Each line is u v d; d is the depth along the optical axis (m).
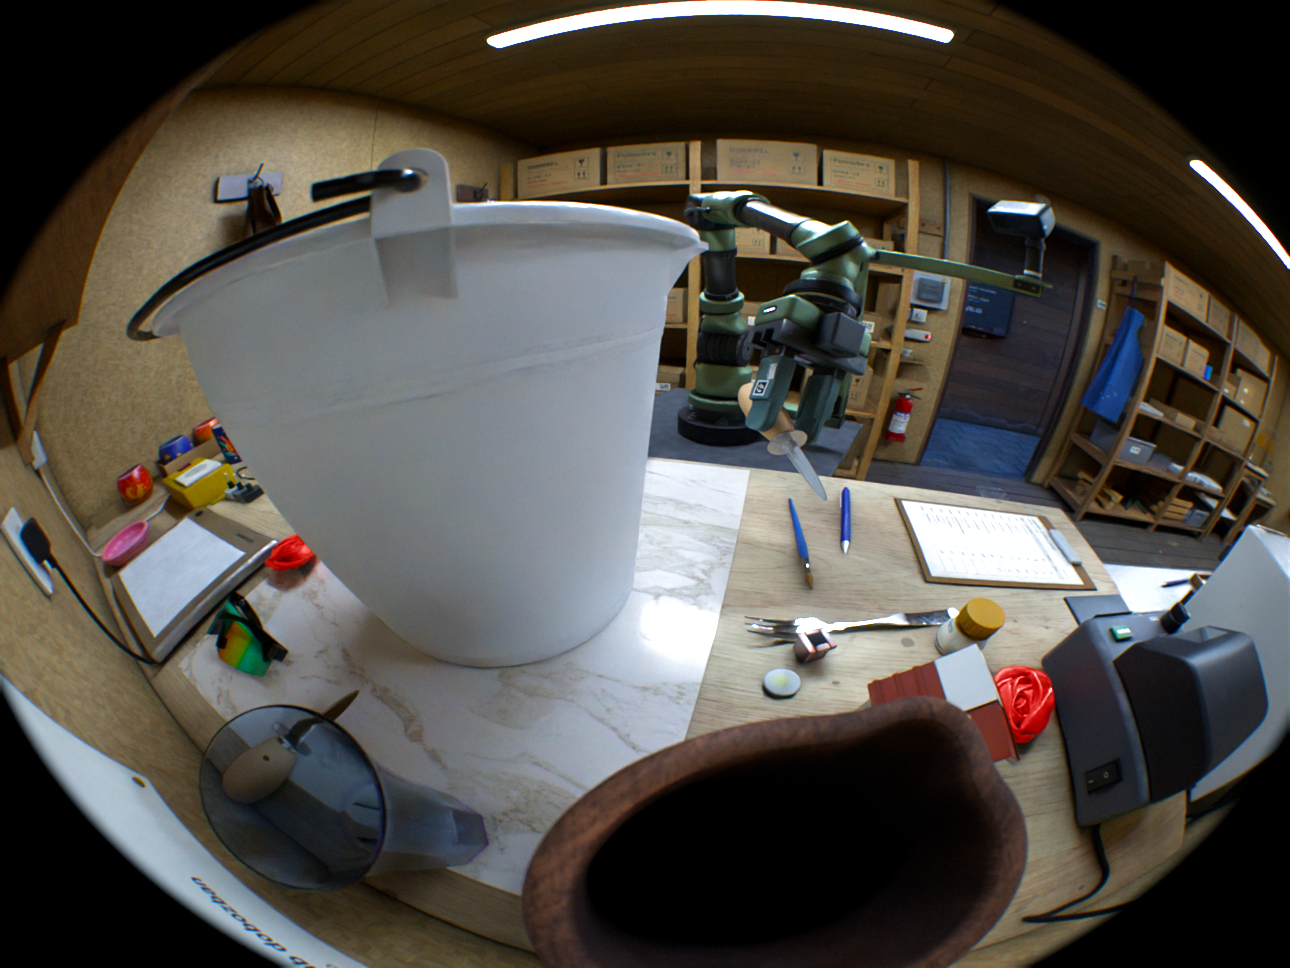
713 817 0.156
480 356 0.118
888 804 0.077
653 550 0.381
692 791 0.155
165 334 0.091
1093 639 0.171
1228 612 0.134
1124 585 0.383
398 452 0.128
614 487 0.212
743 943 0.056
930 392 2.030
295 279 0.075
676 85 0.817
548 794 0.173
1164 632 0.145
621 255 0.131
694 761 0.068
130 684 0.111
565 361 0.141
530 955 0.059
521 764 0.191
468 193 1.263
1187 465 1.196
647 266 0.148
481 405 0.131
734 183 1.229
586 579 0.236
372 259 0.082
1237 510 1.285
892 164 1.002
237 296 0.072
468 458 0.142
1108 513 1.614
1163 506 1.422
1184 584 0.339
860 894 0.063
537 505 0.175
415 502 0.144
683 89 0.854
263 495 0.467
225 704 0.173
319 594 0.306
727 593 0.332
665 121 1.228
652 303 0.167
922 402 2.083
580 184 1.359
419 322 0.101
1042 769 0.139
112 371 0.342
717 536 0.399
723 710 0.233
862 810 0.091
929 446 2.623
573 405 0.157
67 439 0.250
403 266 0.087
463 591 0.189
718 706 0.236
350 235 0.066
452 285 0.096
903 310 1.411
